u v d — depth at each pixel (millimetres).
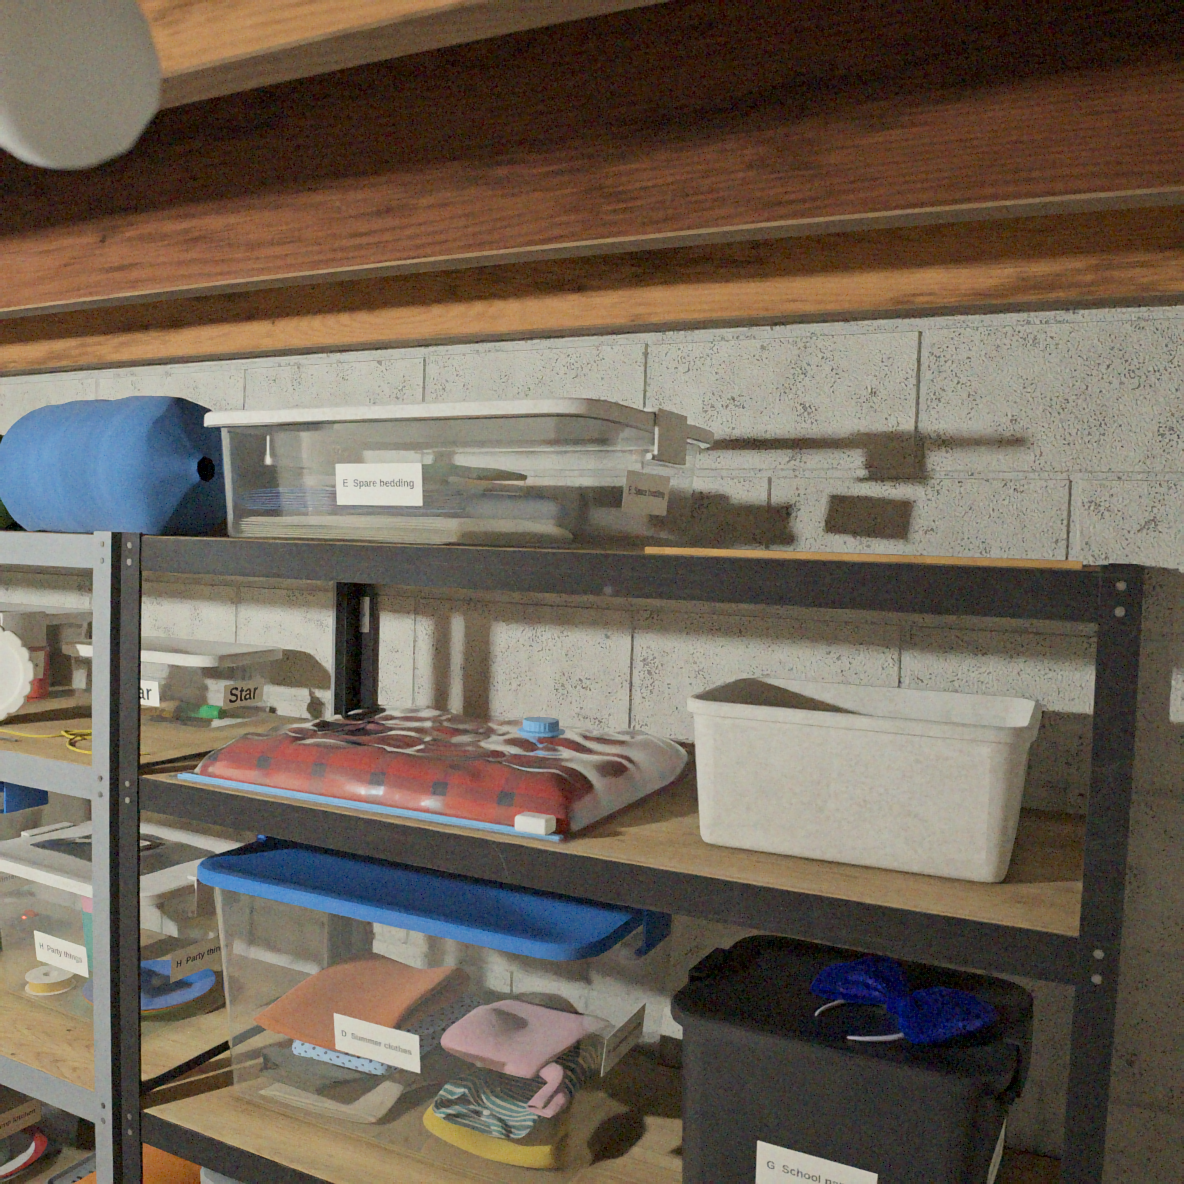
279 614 1976
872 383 1497
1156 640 1350
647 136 1107
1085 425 1379
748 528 1580
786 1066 1146
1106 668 913
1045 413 1400
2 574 2320
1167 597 1342
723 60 1069
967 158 970
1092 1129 924
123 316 2009
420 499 1305
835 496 1525
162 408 1639
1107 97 917
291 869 1470
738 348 1580
